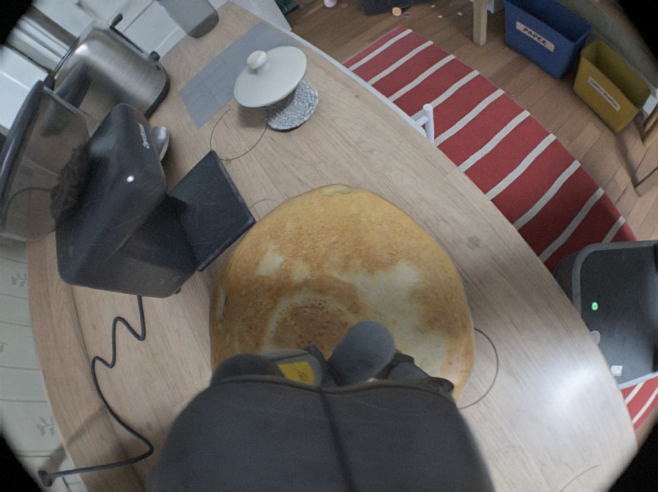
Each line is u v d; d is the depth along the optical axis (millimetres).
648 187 705
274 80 240
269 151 315
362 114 287
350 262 217
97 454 255
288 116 299
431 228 240
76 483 202
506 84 1124
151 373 307
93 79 308
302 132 307
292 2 1685
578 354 172
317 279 219
